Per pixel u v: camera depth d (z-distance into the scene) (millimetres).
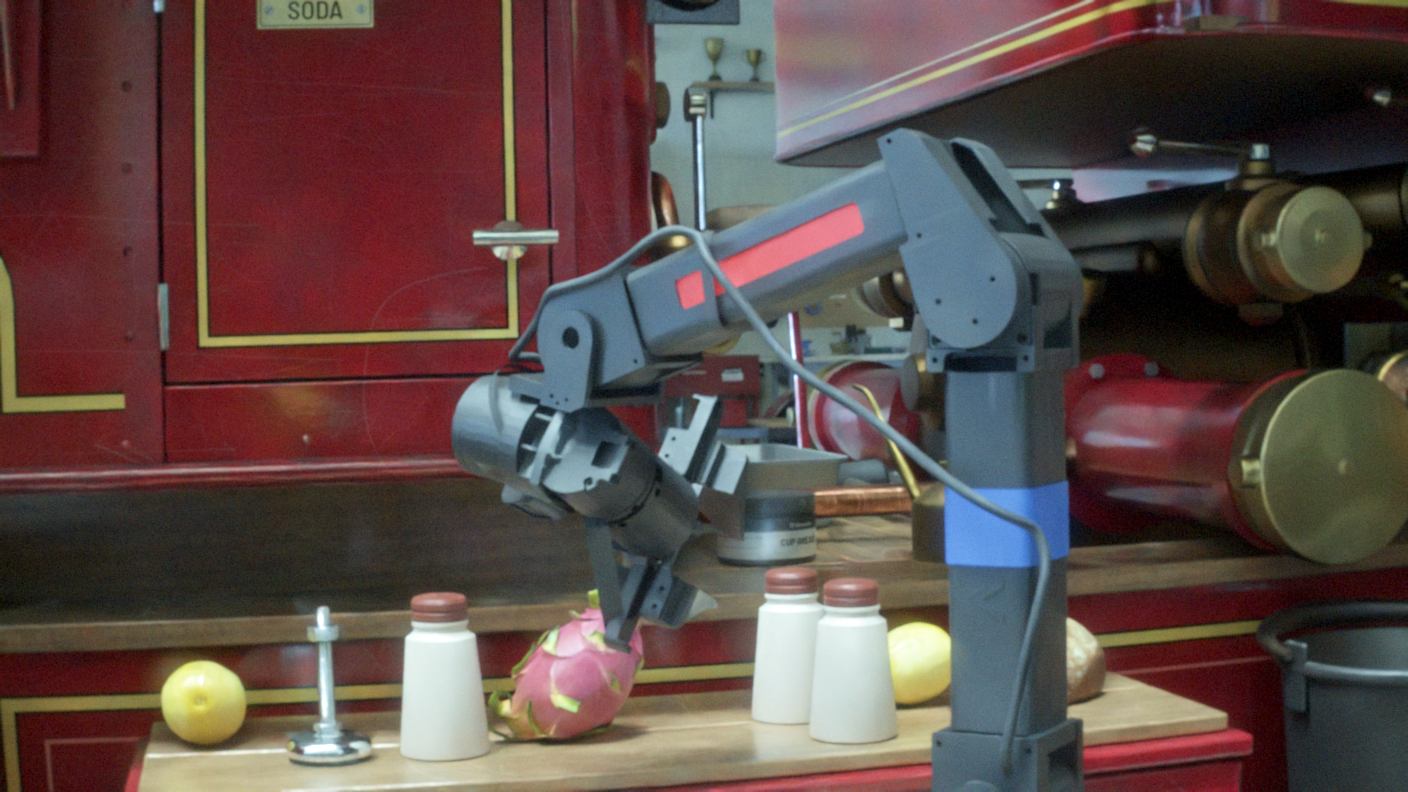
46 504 1561
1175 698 1399
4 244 1392
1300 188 1650
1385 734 1414
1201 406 1712
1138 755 1301
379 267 1460
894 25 2222
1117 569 1619
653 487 1134
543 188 1488
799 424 2729
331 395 1454
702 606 1219
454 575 1645
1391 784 1415
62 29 1398
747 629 1556
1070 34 1748
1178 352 2054
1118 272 2152
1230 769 1323
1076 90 1985
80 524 1569
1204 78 1886
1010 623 949
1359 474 1564
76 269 1405
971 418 957
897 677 1397
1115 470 1853
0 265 1391
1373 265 2116
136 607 1509
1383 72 1824
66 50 1399
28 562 1559
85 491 1409
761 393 14682
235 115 1431
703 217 1714
